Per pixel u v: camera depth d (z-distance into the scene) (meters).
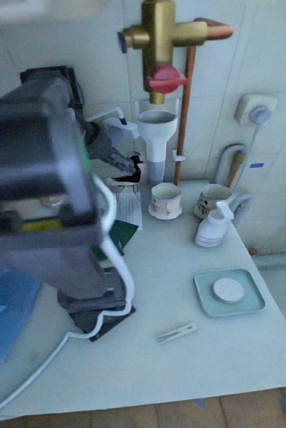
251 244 1.189
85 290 0.256
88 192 0.145
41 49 0.417
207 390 0.360
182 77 0.264
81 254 0.167
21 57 0.424
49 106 0.171
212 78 0.488
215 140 0.624
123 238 0.581
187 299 0.468
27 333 0.432
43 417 0.943
